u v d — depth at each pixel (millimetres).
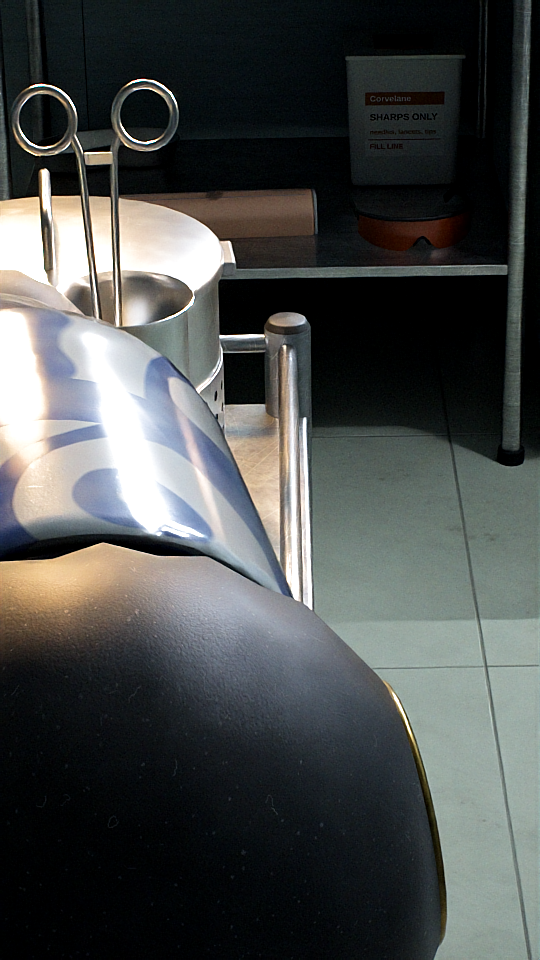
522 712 2545
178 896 290
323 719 310
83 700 299
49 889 289
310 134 3461
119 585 315
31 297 626
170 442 383
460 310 3546
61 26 3383
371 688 325
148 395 398
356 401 3263
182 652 306
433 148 3189
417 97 3152
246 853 295
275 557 381
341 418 3215
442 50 3139
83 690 300
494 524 2932
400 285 3566
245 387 3311
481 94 3369
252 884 294
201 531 356
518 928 2208
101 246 1084
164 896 290
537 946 2183
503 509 2968
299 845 297
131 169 3304
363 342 3445
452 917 2226
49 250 1055
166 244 1091
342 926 301
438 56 3122
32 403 383
